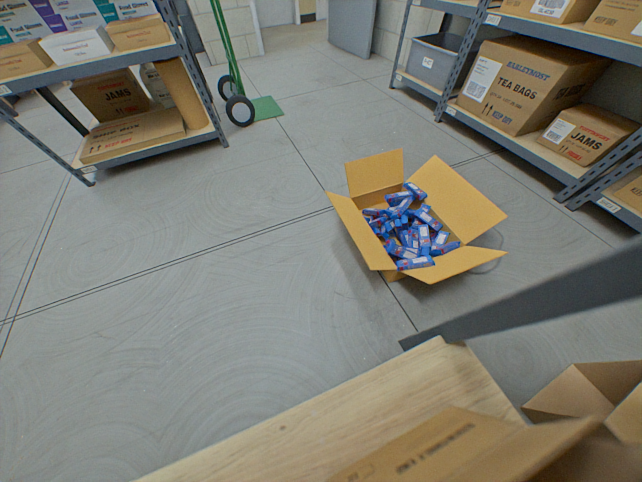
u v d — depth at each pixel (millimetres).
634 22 596
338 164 1168
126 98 1358
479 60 1036
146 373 648
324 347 660
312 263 831
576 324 645
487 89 1049
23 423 587
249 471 329
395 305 719
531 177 1023
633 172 839
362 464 309
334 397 377
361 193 874
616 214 767
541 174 1031
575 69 785
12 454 548
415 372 390
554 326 647
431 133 1286
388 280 757
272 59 2283
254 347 673
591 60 790
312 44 2518
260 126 1460
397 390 377
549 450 144
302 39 2676
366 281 775
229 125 1498
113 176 1247
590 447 171
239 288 791
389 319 695
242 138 1386
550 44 914
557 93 863
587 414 521
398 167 870
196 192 1112
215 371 641
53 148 1503
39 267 903
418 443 292
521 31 827
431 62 1326
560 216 881
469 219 704
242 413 579
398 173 880
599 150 808
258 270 828
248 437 353
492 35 1240
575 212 888
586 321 647
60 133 1634
